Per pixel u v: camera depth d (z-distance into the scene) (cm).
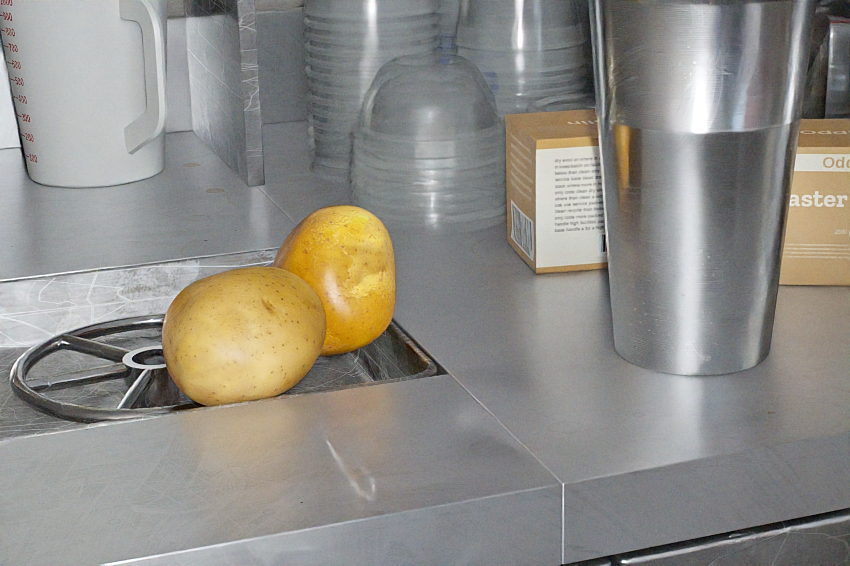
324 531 55.7
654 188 66.0
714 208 65.6
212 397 67.1
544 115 87.0
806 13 64.4
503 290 81.1
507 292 80.8
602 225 83.3
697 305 67.4
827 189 78.8
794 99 65.6
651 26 63.5
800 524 63.5
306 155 112.2
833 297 78.8
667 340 68.4
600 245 83.7
